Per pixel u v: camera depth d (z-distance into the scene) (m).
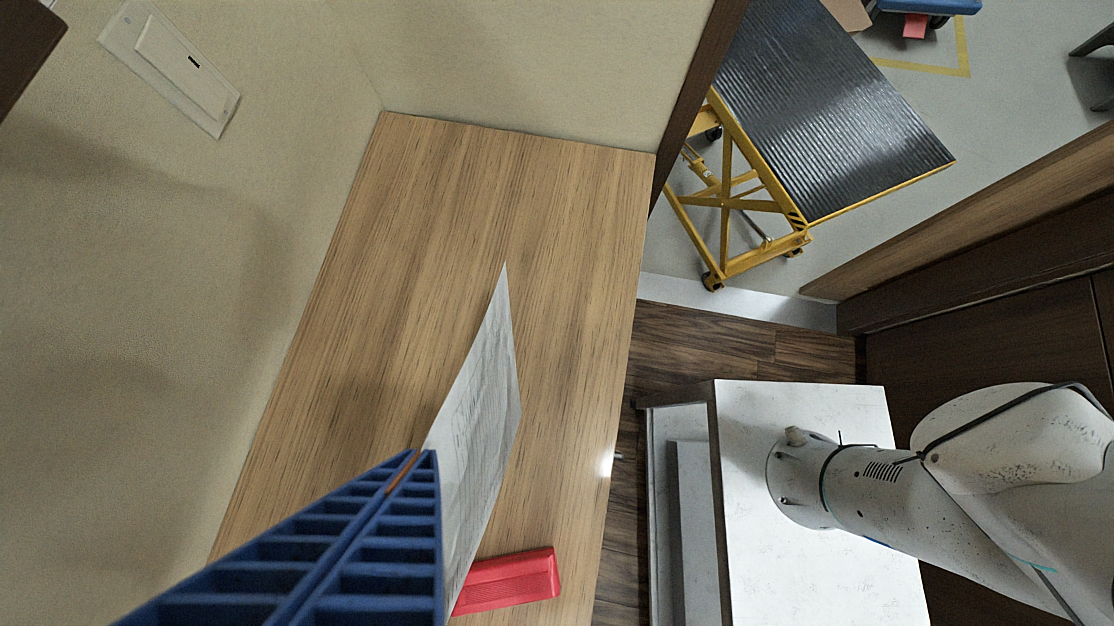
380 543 0.103
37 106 0.306
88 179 0.343
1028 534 0.263
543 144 0.729
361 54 0.652
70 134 0.327
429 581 0.094
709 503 1.040
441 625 0.078
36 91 0.304
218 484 0.539
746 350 1.479
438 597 0.085
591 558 0.539
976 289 1.002
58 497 0.364
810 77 1.038
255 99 0.488
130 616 0.078
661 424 1.194
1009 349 0.948
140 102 0.371
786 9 1.106
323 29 0.577
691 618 0.968
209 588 0.092
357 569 0.093
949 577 0.989
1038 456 0.266
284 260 0.583
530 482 0.566
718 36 0.505
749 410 0.686
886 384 1.284
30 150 0.306
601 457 0.576
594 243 0.672
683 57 0.550
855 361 1.467
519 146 0.728
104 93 0.344
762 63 1.052
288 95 0.536
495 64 0.620
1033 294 0.920
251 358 0.555
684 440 1.174
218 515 0.549
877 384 1.320
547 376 0.609
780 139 0.984
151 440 0.438
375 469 0.145
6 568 0.338
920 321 1.202
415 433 0.586
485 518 0.350
